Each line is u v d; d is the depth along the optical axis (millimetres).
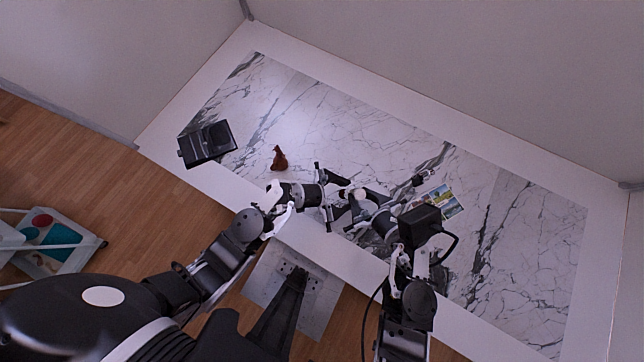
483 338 545
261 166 686
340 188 664
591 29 419
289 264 767
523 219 634
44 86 474
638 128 518
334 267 597
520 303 568
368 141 712
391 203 481
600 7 389
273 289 792
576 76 495
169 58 688
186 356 162
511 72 558
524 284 582
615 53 430
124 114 650
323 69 803
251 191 663
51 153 1482
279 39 848
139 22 571
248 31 861
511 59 533
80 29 480
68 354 132
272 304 370
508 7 454
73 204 1374
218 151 693
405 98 763
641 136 529
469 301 570
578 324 553
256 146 708
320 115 743
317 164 507
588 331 549
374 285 583
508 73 564
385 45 678
